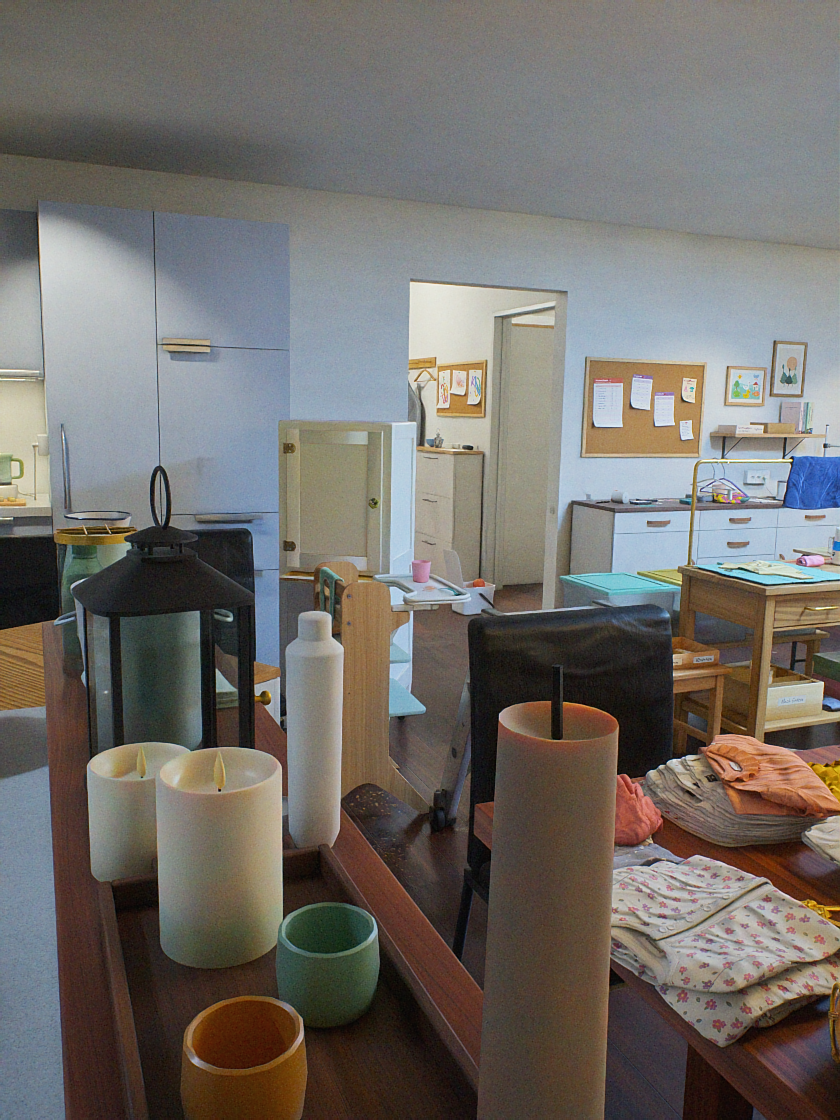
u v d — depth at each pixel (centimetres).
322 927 50.7
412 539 387.0
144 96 333.0
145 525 403.9
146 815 60.9
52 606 283.3
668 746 196.8
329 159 412.4
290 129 369.0
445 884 263.1
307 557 359.2
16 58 298.7
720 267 575.5
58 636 126.9
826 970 94.4
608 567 526.6
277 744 88.1
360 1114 41.1
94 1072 44.4
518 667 181.1
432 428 771.8
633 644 191.7
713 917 101.9
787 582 323.5
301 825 66.0
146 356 393.0
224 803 50.1
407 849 283.5
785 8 250.5
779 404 611.2
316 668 63.8
